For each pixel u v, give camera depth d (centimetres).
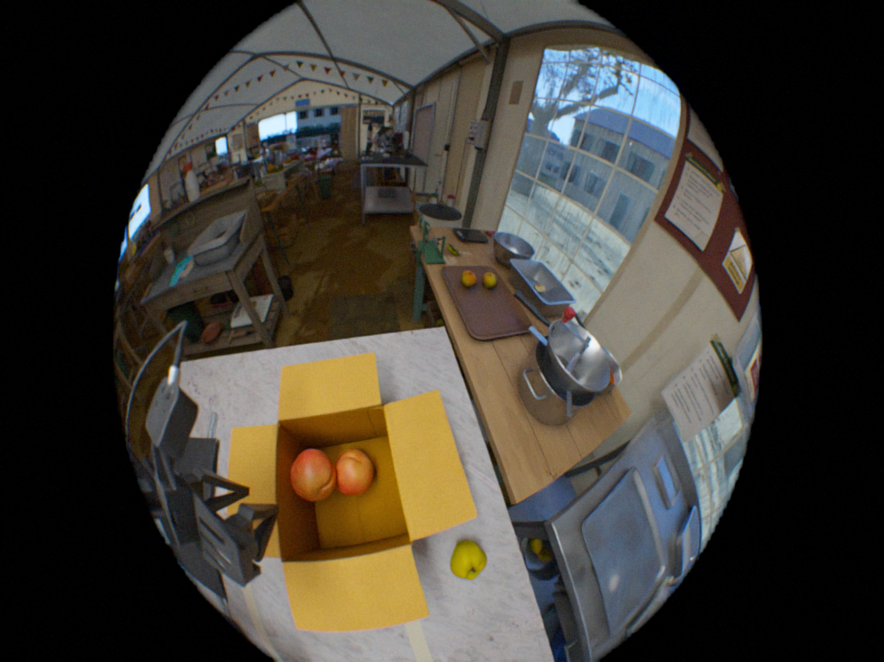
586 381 52.7
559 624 41.9
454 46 125.7
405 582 17.5
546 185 105.0
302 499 28.3
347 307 179.0
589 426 57.7
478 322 79.1
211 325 108.2
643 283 62.6
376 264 227.2
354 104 569.5
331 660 11.3
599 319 88.3
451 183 232.3
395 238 273.8
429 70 213.3
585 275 93.5
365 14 78.9
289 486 25.4
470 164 184.6
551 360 49.5
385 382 54.0
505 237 116.0
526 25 56.0
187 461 24.1
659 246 52.1
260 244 107.8
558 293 95.6
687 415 36.3
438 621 22.5
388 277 214.9
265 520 13.4
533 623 21.3
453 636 20.4
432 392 34.8
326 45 150.8
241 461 21.6
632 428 70.2
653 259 56.0
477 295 89.7
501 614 23.6
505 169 138.2
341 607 13.6
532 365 56.3
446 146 219.2
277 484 22.2
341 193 391.3
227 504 12.7
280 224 239.8
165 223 55.8
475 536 34.4
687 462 34.0
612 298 79.5
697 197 27.6
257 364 48.8
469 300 86.6
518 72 90.8
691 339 42.9
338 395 31.8
